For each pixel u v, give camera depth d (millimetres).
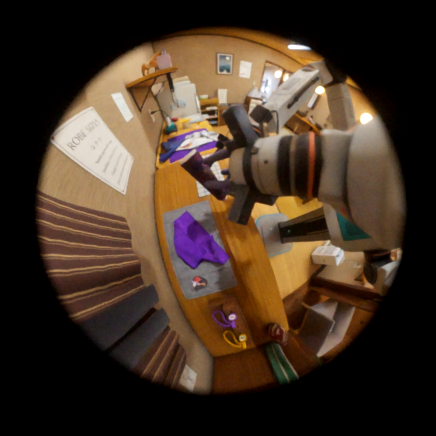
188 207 382
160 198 398
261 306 254
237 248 335
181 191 408
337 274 610
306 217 592
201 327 220
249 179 92
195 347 146
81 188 72
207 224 360
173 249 326
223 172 207
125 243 126
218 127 2125
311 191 52
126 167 229
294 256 1109
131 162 258
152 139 472
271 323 218
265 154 66
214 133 628
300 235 660
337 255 642
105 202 138
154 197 416
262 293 274
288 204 1376
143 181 339
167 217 366
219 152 130
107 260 68
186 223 358
